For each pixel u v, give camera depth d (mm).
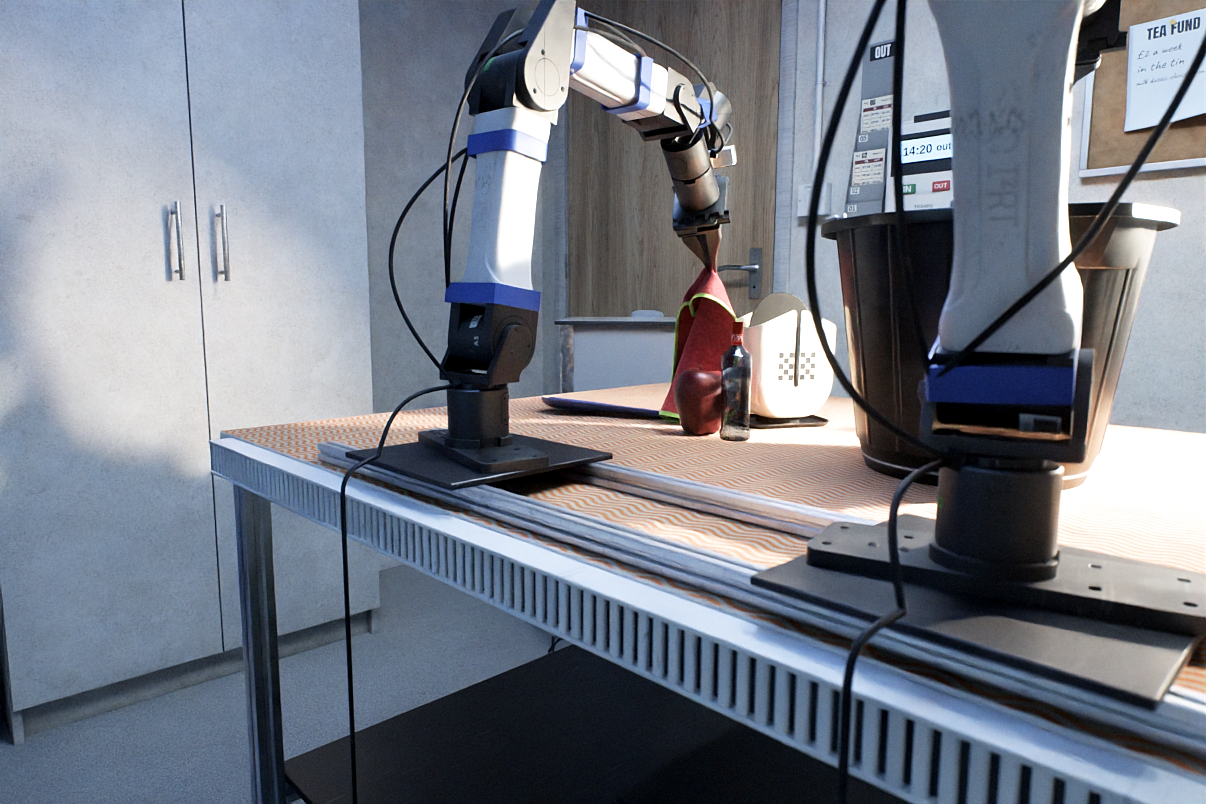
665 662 475
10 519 1579
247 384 1868
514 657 2048
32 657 1627
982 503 421
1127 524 651
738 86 2333
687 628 454
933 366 432
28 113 1536
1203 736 319
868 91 2033
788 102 2197
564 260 2960
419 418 1211
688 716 1325
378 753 1214
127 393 1699
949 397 439
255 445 1001
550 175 2989
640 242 2679
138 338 1703
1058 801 321
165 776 1535
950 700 370
